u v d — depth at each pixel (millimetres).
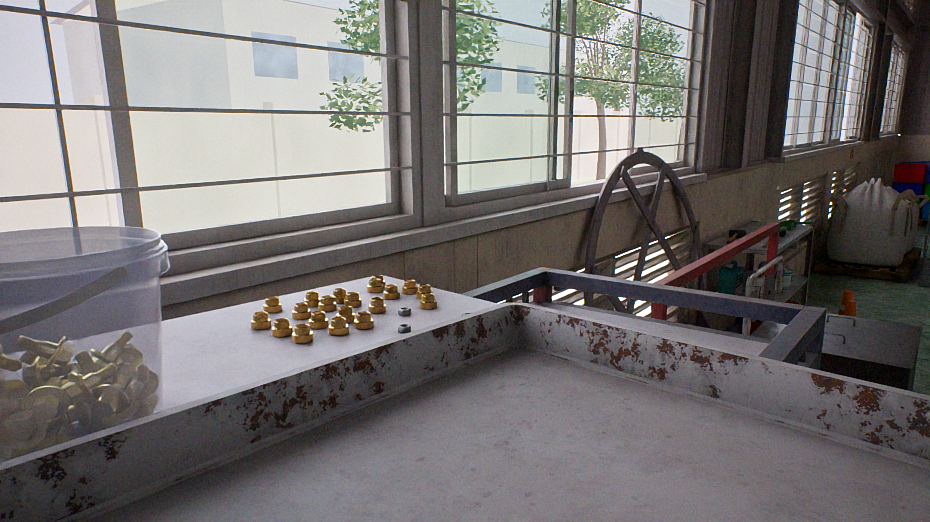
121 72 1419
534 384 766
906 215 7363
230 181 1595
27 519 492
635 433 644
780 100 6122
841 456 601
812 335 1458
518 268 2602
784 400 663
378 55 1938
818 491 545
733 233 4680
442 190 2250
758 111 5865
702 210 4412
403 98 2081
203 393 756
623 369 787
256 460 599
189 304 1480
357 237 1953
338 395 690
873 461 593
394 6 2039
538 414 687
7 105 1218
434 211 2214
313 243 1821
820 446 619
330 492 545
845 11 7996
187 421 575
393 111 2093
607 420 672
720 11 4687
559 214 2796
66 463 509
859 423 619
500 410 697
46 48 1265
